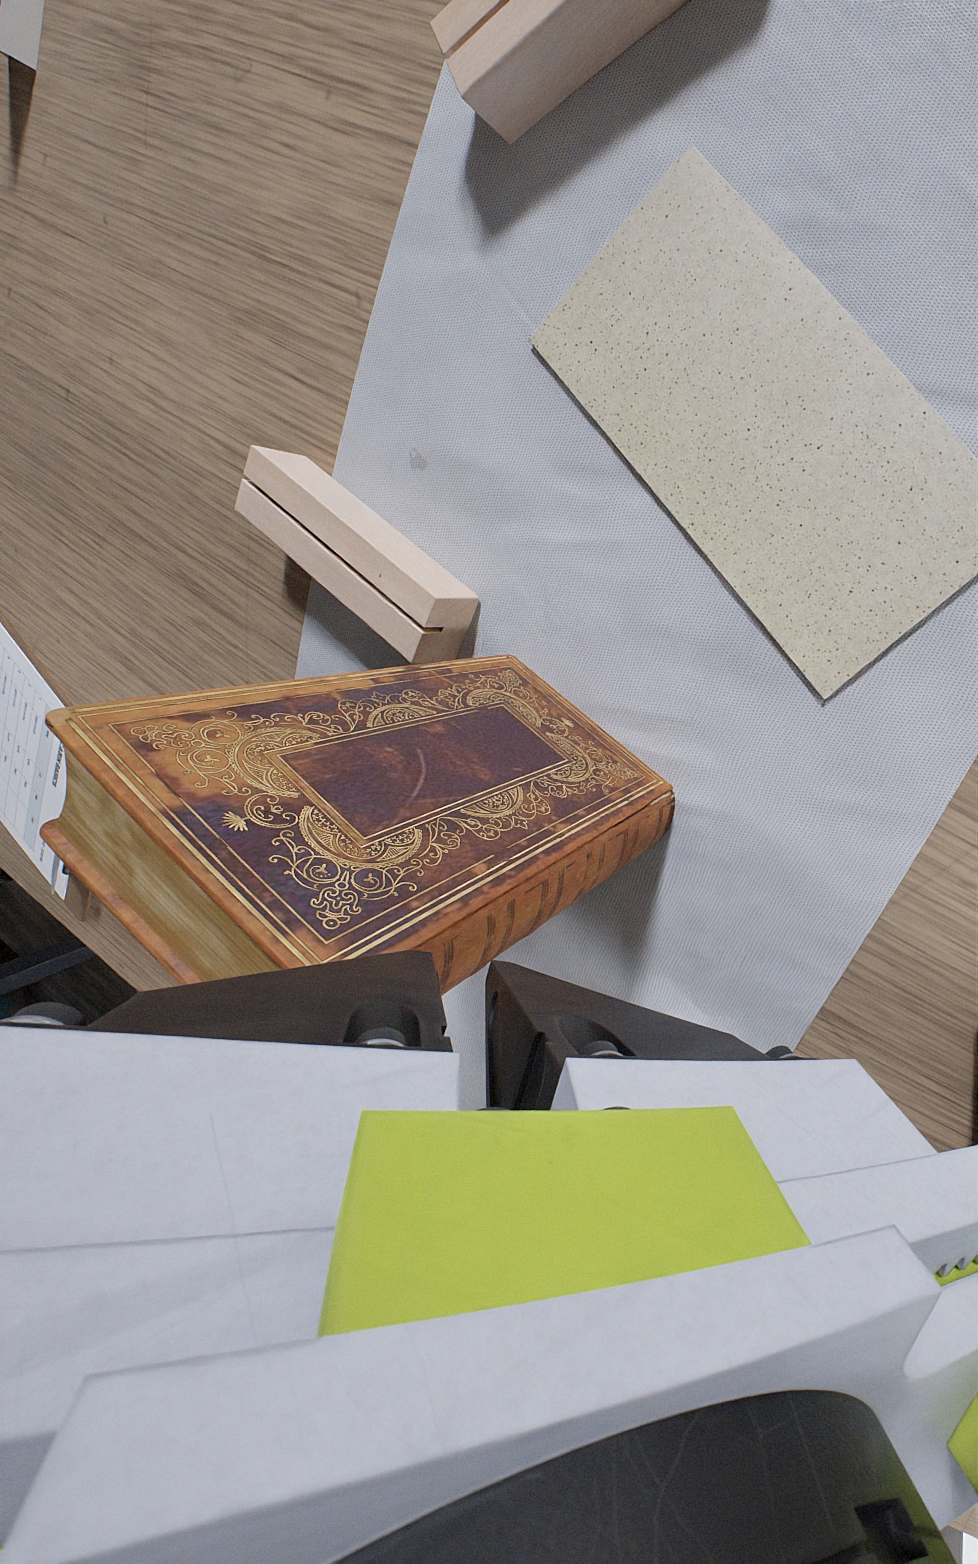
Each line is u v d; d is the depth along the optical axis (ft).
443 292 0.834
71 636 1.232
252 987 0.206
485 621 0.955
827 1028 1.007
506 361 0.842
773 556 0.826
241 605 1.076
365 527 0.886
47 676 1.280
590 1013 0.295
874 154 0.678
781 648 0.864
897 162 0.675
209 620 1.107
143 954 1.483
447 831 0.593
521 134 0.747
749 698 0.891
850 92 0.663
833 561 0.811
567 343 0.808
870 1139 0.227
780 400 0.772
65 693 1.289
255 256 0.888
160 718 0.466
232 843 0.432
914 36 0.632
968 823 0.872
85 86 0.876
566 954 1.087
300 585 1.030
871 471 0.773
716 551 0.840
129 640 1.183
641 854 0.995
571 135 0.740
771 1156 0.198
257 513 0.893
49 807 1.406
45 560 1.194
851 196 0.696
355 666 1.040
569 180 0.757
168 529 1.077
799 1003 1.002
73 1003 6.654
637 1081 0.210
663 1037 0.279
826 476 0.786
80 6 0.838
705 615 0.875
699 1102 0.212
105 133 0.891
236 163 0.853
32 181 0.951
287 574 1.031
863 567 0.806
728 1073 0.237
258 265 0.891
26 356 1.061
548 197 0.768
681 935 1.018
